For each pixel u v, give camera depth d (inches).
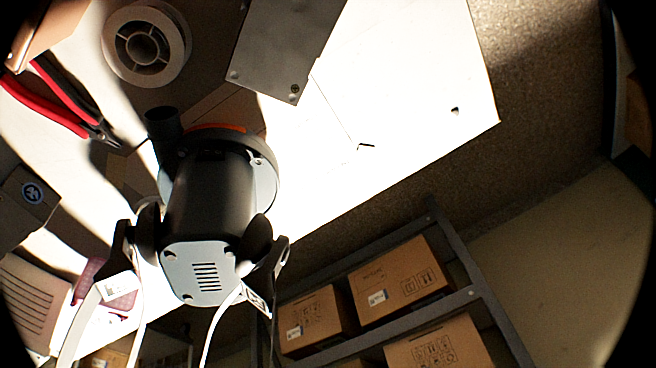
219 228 6.65
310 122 10.68
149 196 11.52
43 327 11.54
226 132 9.07
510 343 35.94
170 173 9.27
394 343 46.65
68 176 10.37
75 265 13.50
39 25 4.83
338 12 7.15
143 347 67.27
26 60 5.28
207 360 86.20
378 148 11.99
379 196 55.73
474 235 64.94
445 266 60.05
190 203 7.12
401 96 10.65
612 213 50.50
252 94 9.67
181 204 7.10
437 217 53.89
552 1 36.55
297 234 14.56
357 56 9.48
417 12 8.85
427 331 45.23
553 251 53.83
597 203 53.41
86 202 11.27
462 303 42.83
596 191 54.77
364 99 10.50
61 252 12.80
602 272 46.30
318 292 61.77
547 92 46.54
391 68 9.92
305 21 7.17
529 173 58.95
